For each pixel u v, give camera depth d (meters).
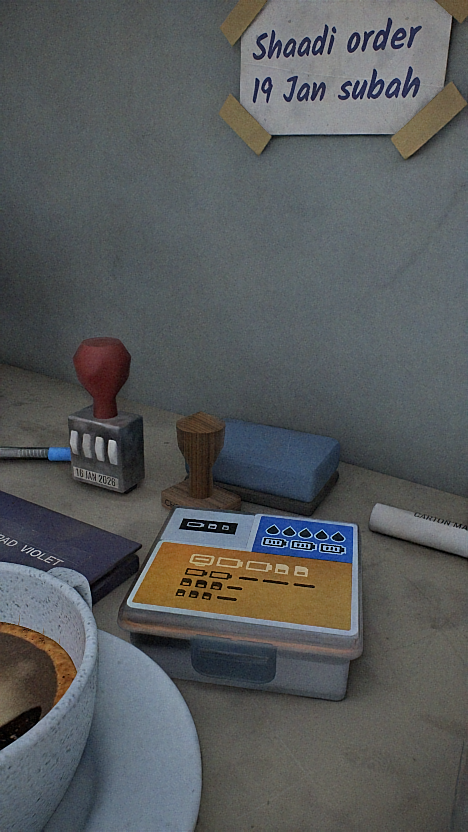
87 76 0.527
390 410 0.455
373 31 0.385
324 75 0.409
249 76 0.438
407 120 0.387
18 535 0.349
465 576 0.350
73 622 0.219
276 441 0.433
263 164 0.458
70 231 0.589
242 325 0.507
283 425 0.512
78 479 0.435
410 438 0.452
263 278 0.484
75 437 0.422
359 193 0.424
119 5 0.491
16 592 0.234
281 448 0.423
